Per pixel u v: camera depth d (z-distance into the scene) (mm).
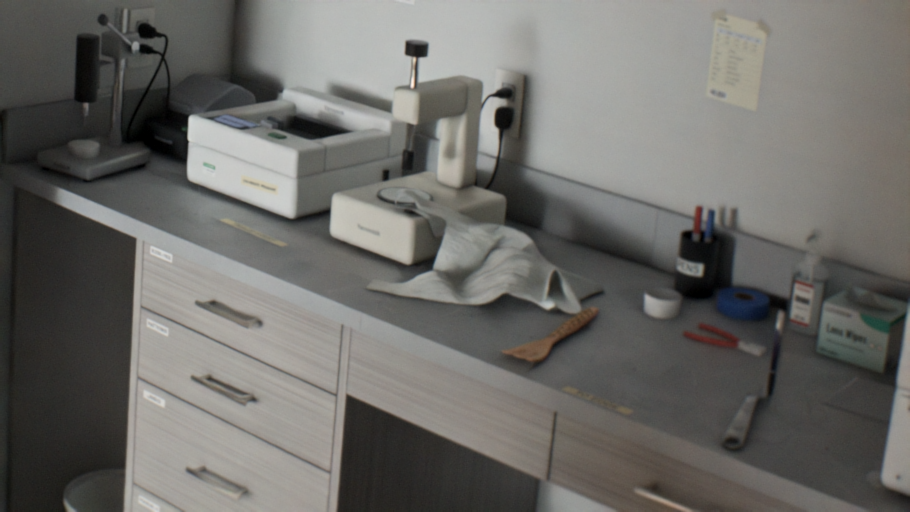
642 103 3244
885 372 2751
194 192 3509
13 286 3681
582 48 3334
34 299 3713
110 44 3614
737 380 2699
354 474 3052
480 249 3102
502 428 2752
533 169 3423
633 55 3251
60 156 3563
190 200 3456
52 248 3726
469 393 2797
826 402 2619
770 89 3042
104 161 3551
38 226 3689
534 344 2791
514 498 3425
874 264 2912
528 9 3420
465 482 3295
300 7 3866
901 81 2852
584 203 3331
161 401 3349
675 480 2519
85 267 3799
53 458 3823
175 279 3291
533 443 2709
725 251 3109
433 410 2855
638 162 3260
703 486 2484
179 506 3337
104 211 3379
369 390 2955
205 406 3259
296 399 3084
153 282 3337
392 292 3008
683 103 3178
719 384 2681
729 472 2416
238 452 3204
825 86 2961
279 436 3122
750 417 2514
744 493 2433
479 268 3082
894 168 2873
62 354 3793
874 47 2885
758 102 3062
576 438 2648
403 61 3664
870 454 2434
